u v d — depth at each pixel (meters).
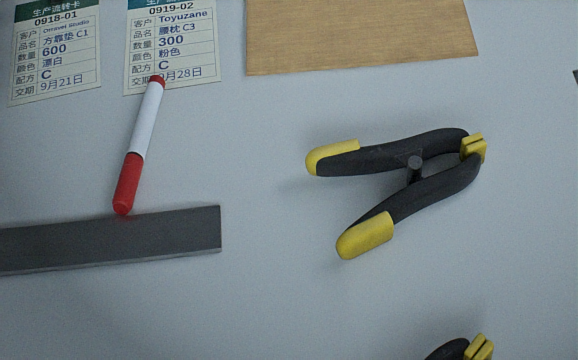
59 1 0.824
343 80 0.751
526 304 0.583
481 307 0.581
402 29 0.797
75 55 0.766
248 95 0.735
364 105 0.729
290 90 0.741
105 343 0.549
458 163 0.681
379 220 0.609
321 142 0.696
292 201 0.650
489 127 0.711
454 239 0.625
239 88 0.741
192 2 0.827
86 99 0.725
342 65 0.761
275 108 0.724
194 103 0.726
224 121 0.711
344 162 0.652
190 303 0.578
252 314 0.574
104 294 0.579
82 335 0.553
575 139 0.701
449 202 0.651
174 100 0.728
